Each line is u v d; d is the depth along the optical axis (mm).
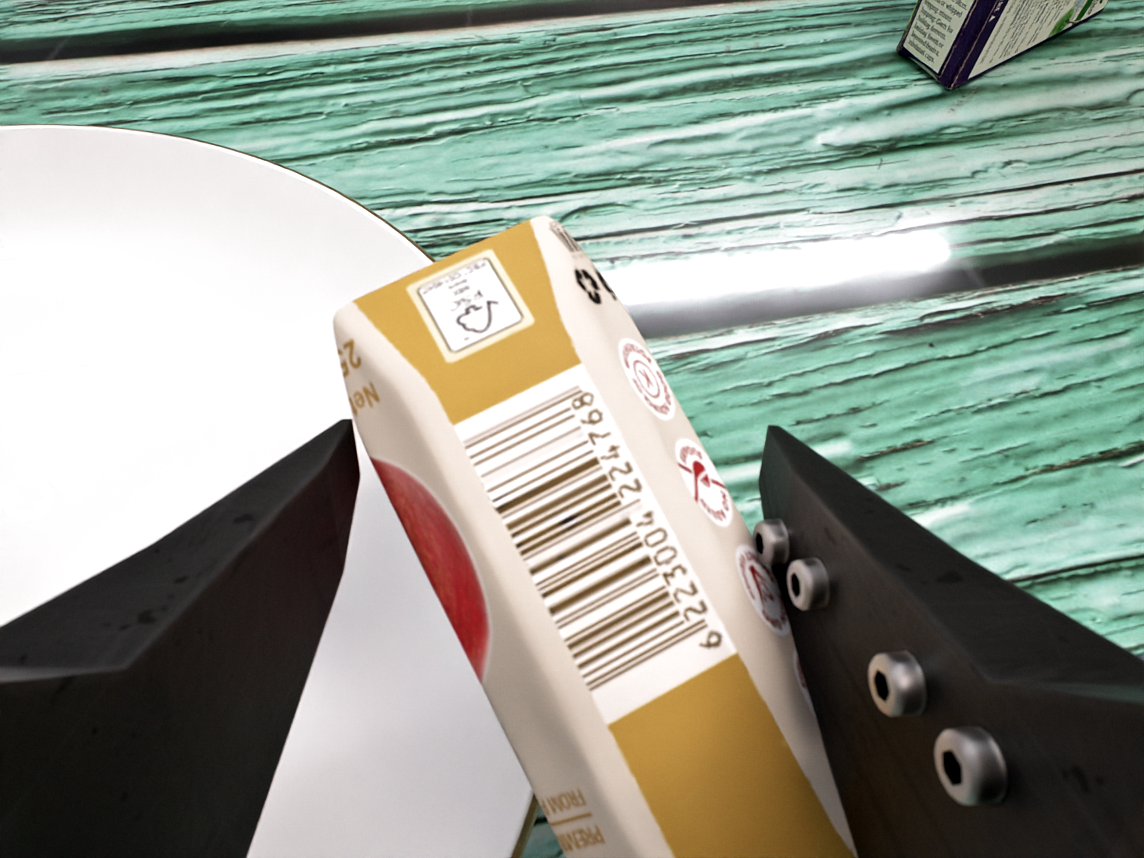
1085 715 62
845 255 268
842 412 239
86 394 217
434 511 112
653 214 272
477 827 164
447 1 319
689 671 107
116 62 293
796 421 236
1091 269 270
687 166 283
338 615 193
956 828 79
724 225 271
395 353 113
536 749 110
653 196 276
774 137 292
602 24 318
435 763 174
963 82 308
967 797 72
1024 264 270
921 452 233
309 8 313
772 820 104
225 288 235
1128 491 231
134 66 292
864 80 310
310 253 236
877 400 241
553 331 113
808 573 103
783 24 323
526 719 110
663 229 269
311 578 110
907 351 250
